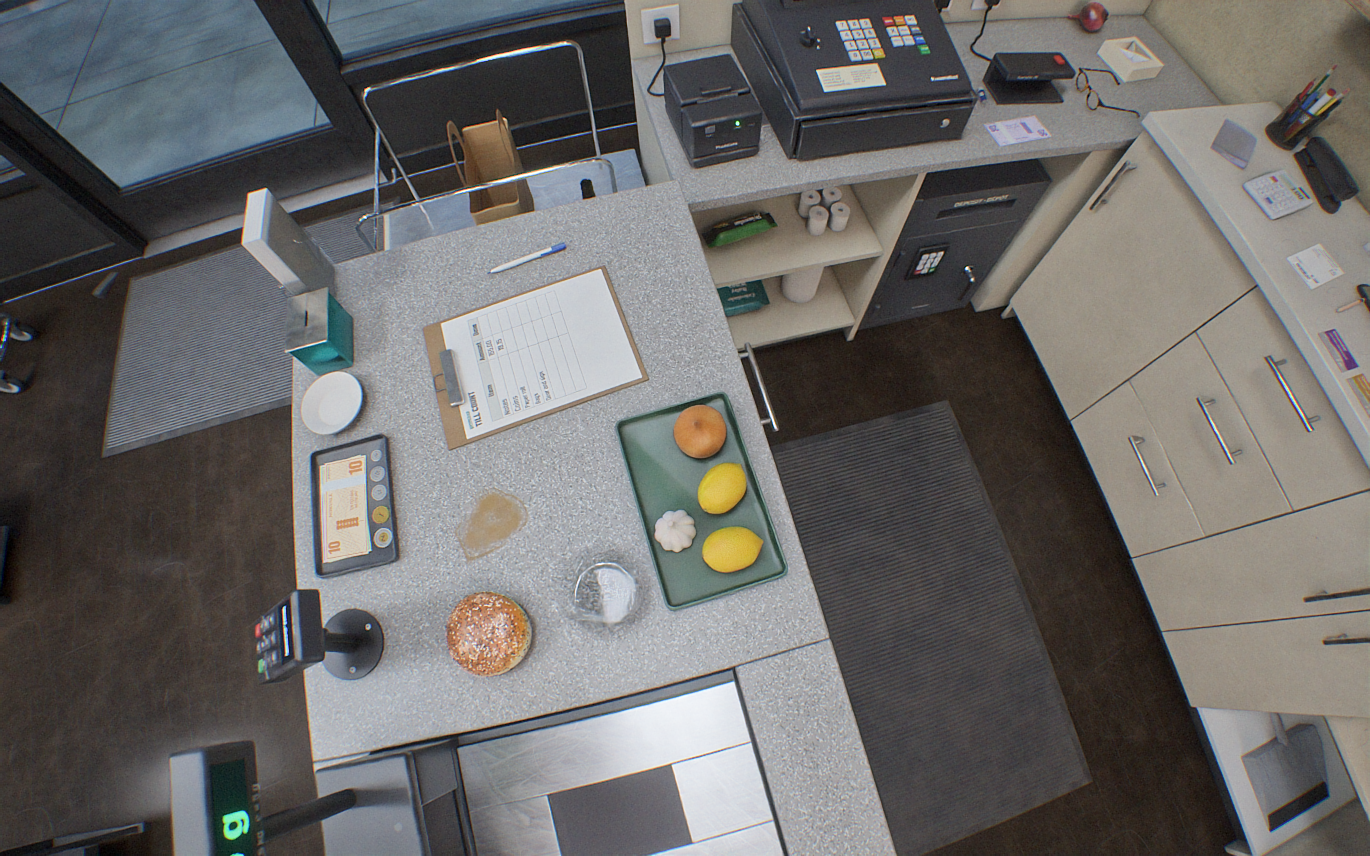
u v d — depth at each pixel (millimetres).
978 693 1525
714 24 1249
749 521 832
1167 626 1460
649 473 856
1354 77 1006
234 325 1931
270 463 1749
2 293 1949
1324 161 1037
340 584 793
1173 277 1225
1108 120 1257
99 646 1517
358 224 988
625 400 902
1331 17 1010
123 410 1804
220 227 2103
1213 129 1126
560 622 783
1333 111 1068
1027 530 1701
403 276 985
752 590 802
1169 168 1153
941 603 1618
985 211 1475
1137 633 1583
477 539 822
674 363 926
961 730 1490
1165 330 1286
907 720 1502
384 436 860
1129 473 1513
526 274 985
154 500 1693
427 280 982
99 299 1987
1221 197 1047
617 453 872
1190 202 1127
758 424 891
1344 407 889
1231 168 1081
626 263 994
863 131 1117
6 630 1518
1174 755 1452
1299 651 1073
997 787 1432
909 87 1078
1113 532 1697
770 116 1188
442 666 757
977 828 1397
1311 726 1323
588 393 902
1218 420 1192
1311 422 957
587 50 1949
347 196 2156
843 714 742
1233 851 1324
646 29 1210
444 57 1794
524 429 883
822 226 1486
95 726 1431
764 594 800
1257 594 1162
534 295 966
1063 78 1211
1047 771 1444
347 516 823
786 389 1860
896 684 1537
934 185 1386
